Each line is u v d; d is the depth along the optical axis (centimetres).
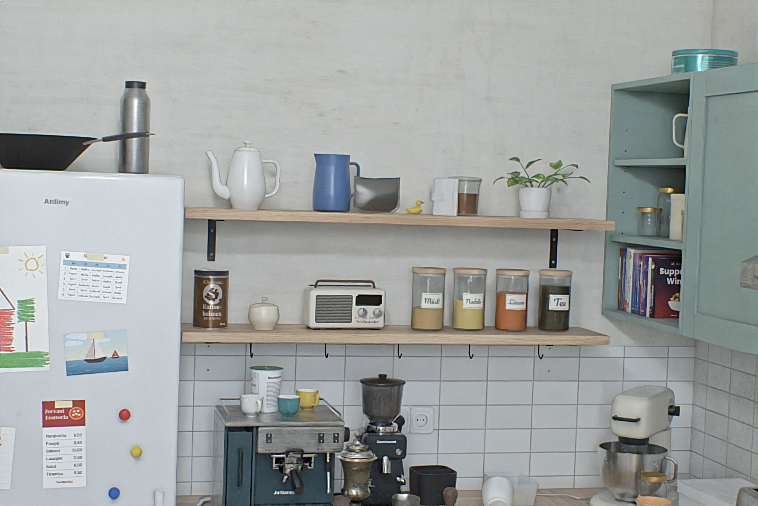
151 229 324.0
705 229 358.6
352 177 403.9
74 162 385.1
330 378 405.2
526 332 401.2
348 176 388.3
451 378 413.9
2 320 317.2
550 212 418.9
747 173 337.2
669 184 425.0
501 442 418.9
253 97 395.7
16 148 341.1
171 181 324.4
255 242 398.4
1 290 316.8
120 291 323.1
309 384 403.9
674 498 400.0
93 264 321.2
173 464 328.7
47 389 320.7
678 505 395.9
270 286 400.2
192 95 391.6
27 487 321.0
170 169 391.5
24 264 317.6
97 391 323.4
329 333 380.7
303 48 398.2
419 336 386.6
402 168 407.3
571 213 420.5
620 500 393.1
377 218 381.7
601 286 424.3
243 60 394.4
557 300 404.1
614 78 421.1
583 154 420.2
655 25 423.2
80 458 323.3
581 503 404.9
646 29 422.6
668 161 382.3
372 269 407.0
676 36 425.0
